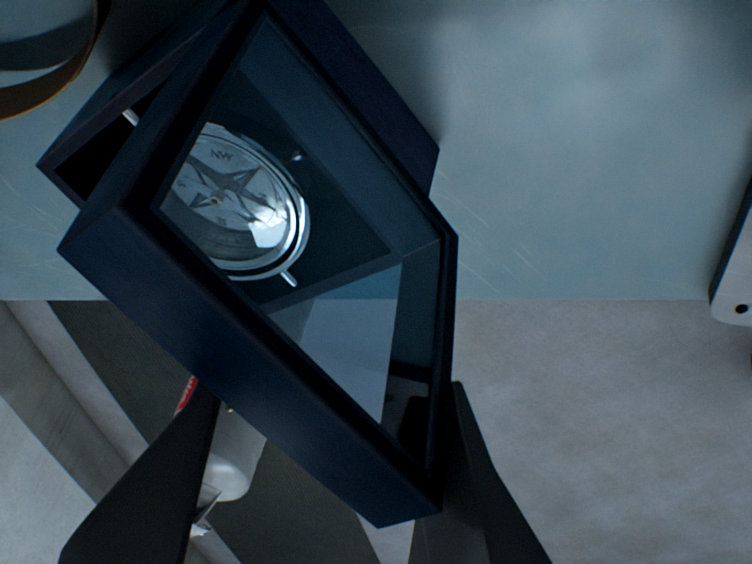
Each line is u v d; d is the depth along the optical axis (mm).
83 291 425
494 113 273
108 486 2860
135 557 122
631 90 248
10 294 449
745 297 287
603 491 2252
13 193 377
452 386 186
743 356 1671
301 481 2671
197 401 155
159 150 137
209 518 3165
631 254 302
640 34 232
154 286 134
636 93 249
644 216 287
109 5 273
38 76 314
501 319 1808
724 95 237
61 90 285
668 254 297
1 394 2324
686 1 217
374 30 260
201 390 158
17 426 2395
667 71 238
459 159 293
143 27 283
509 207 303
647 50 235
